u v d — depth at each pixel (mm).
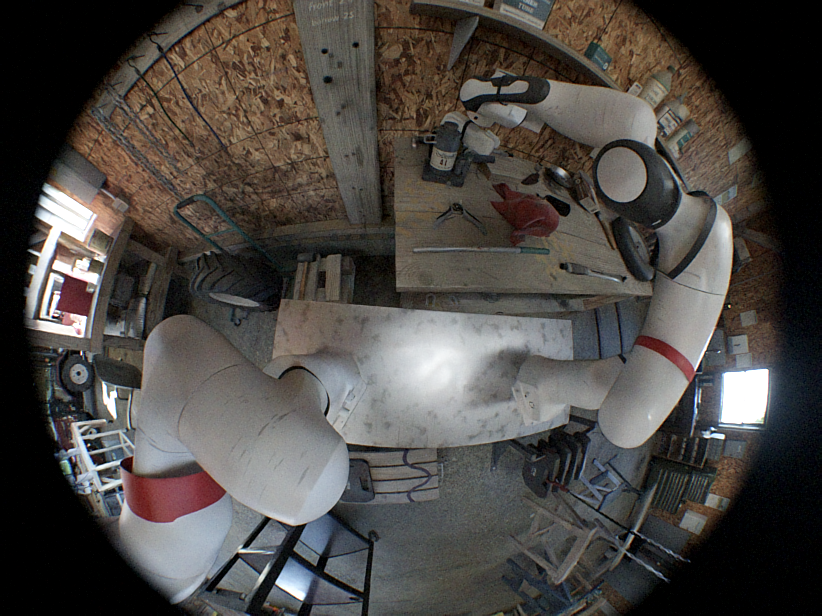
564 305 1035
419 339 467
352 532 683
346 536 663
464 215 461
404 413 420
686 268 59
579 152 476
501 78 157
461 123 403
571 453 642
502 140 548
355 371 413
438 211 467
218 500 57
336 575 553
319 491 74
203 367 86
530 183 535
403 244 434
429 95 392
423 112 463
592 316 1412
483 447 1087
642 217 93
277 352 430
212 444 58
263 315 1211
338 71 252
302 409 122
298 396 136
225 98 202
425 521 887
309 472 79
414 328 472
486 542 793
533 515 874
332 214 1036
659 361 97
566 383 294
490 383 450
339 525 693
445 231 451
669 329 88
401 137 560
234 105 248
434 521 889
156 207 433
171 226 646
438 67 282
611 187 109
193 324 109
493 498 958
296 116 402
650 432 76
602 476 752
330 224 1079
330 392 266
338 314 467
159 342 72
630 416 106
